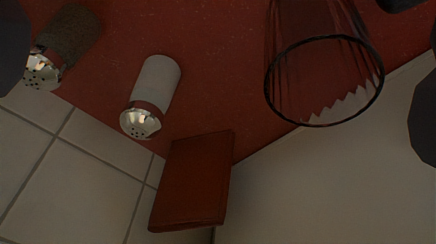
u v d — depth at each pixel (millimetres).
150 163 384
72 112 346
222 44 277
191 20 264
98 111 354
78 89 333
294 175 295
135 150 379
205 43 278
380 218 209
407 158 217
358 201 228
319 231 240
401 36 254
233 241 311
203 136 358
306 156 297
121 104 342
